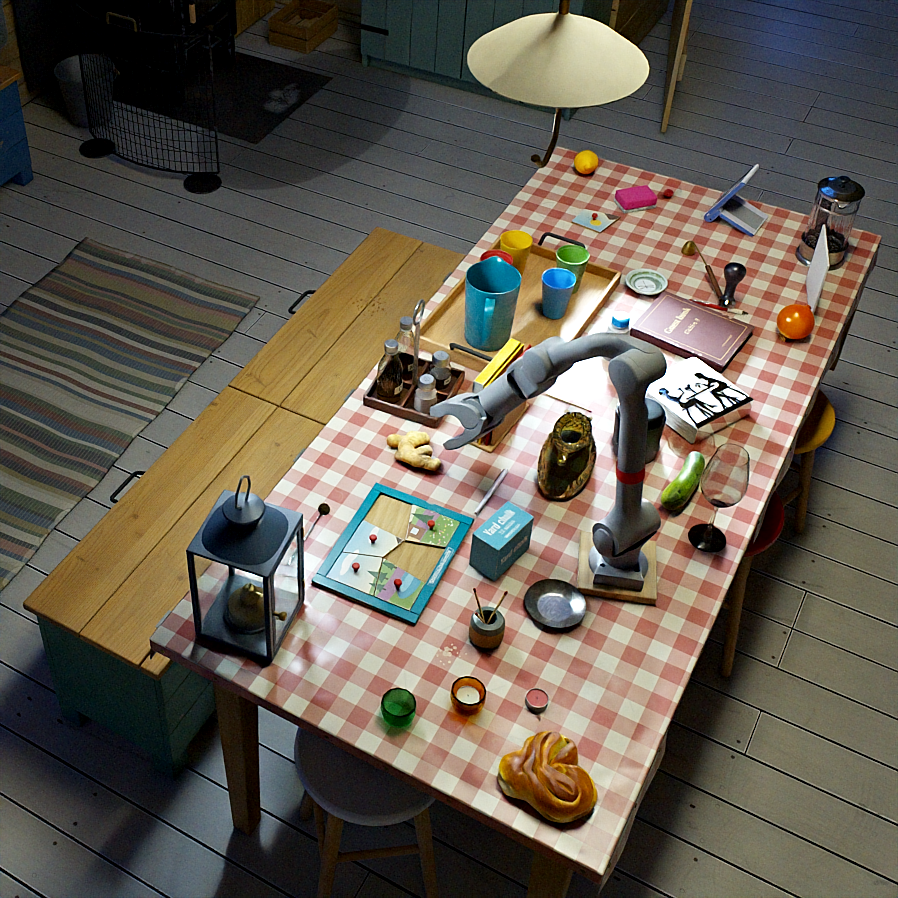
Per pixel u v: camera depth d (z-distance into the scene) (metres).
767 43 5.413
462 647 2.221
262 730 2.957
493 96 5.122
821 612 3.166
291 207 4.581
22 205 4.641
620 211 3.209
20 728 2.980
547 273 2.865
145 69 5.389
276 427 3.080
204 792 2.842
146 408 3.784
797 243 3.086
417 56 5.158
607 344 2.097
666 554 2.365
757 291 2.949
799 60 5.294
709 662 3.063
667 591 2.300
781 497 3.459
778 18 5.585
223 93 5.215
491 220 4.484
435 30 5.040
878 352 3.896
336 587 2.316
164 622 2.280
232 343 4.016
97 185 4.726
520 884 2.663
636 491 2.186
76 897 2.667
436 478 2.529
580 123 4.963
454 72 5.107
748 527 2.409
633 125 4.940
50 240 4.468
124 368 3.930
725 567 2.338
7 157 4.590
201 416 3.117
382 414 2.672
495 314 2.727
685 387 2.643
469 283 2.714
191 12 4.878
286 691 2.163
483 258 2.923
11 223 4.554
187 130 5.008
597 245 3.103
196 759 2.905
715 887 2.645
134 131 5.014
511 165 4.749
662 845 2.717
